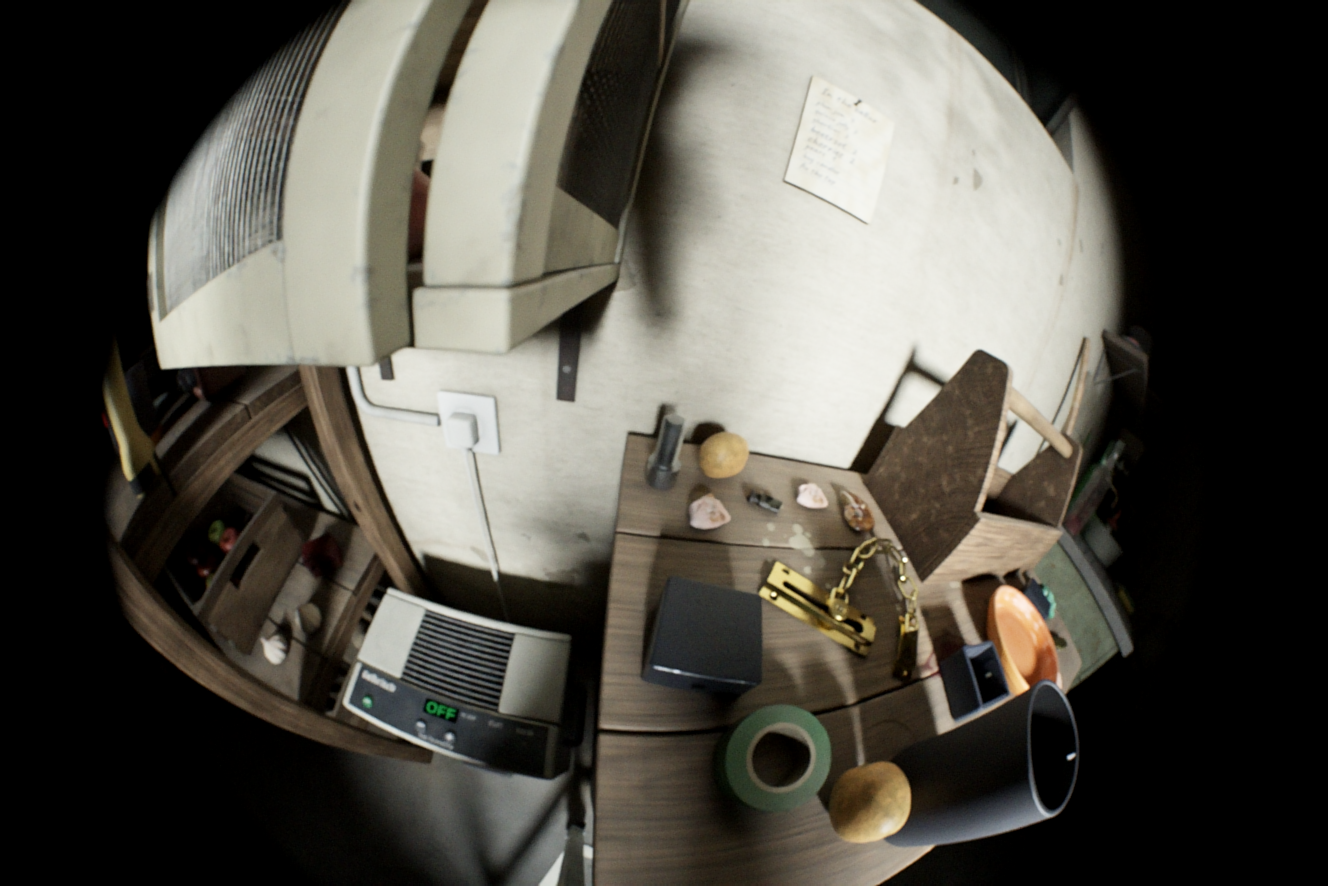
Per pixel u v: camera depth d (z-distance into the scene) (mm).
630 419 370
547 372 333
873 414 368
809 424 377
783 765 110
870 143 167
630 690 143
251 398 154
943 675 148
